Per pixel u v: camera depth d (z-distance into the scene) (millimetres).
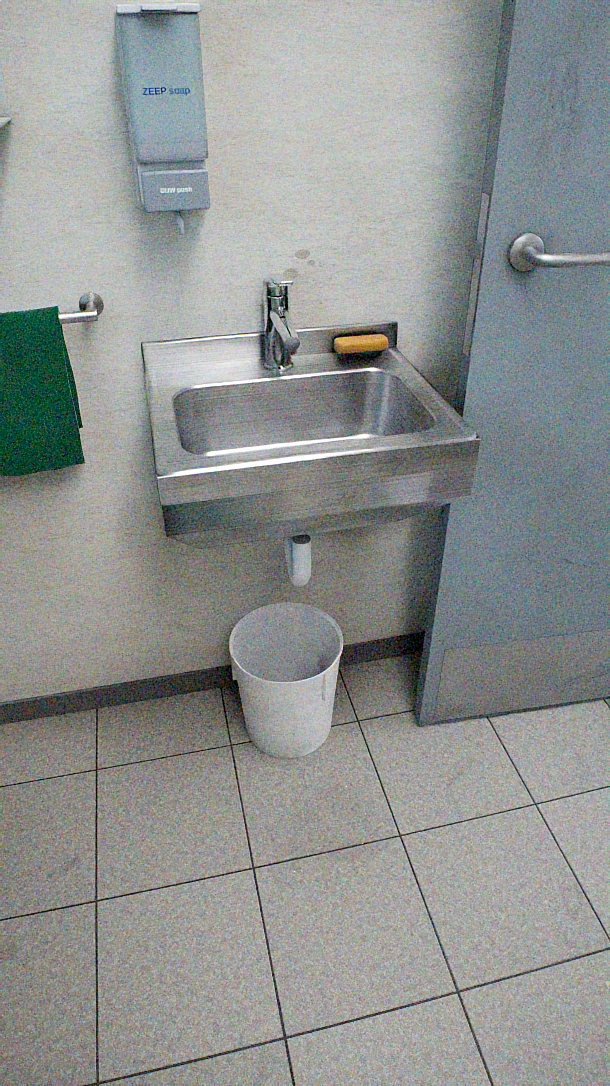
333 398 1205
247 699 1457
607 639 1519
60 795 1459
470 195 1158
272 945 1211
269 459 935
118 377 1204
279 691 1382
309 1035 1095
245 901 1276
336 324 1238
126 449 1287
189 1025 1107
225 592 1538
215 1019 1115
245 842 1372
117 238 1075
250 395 1169
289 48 978
